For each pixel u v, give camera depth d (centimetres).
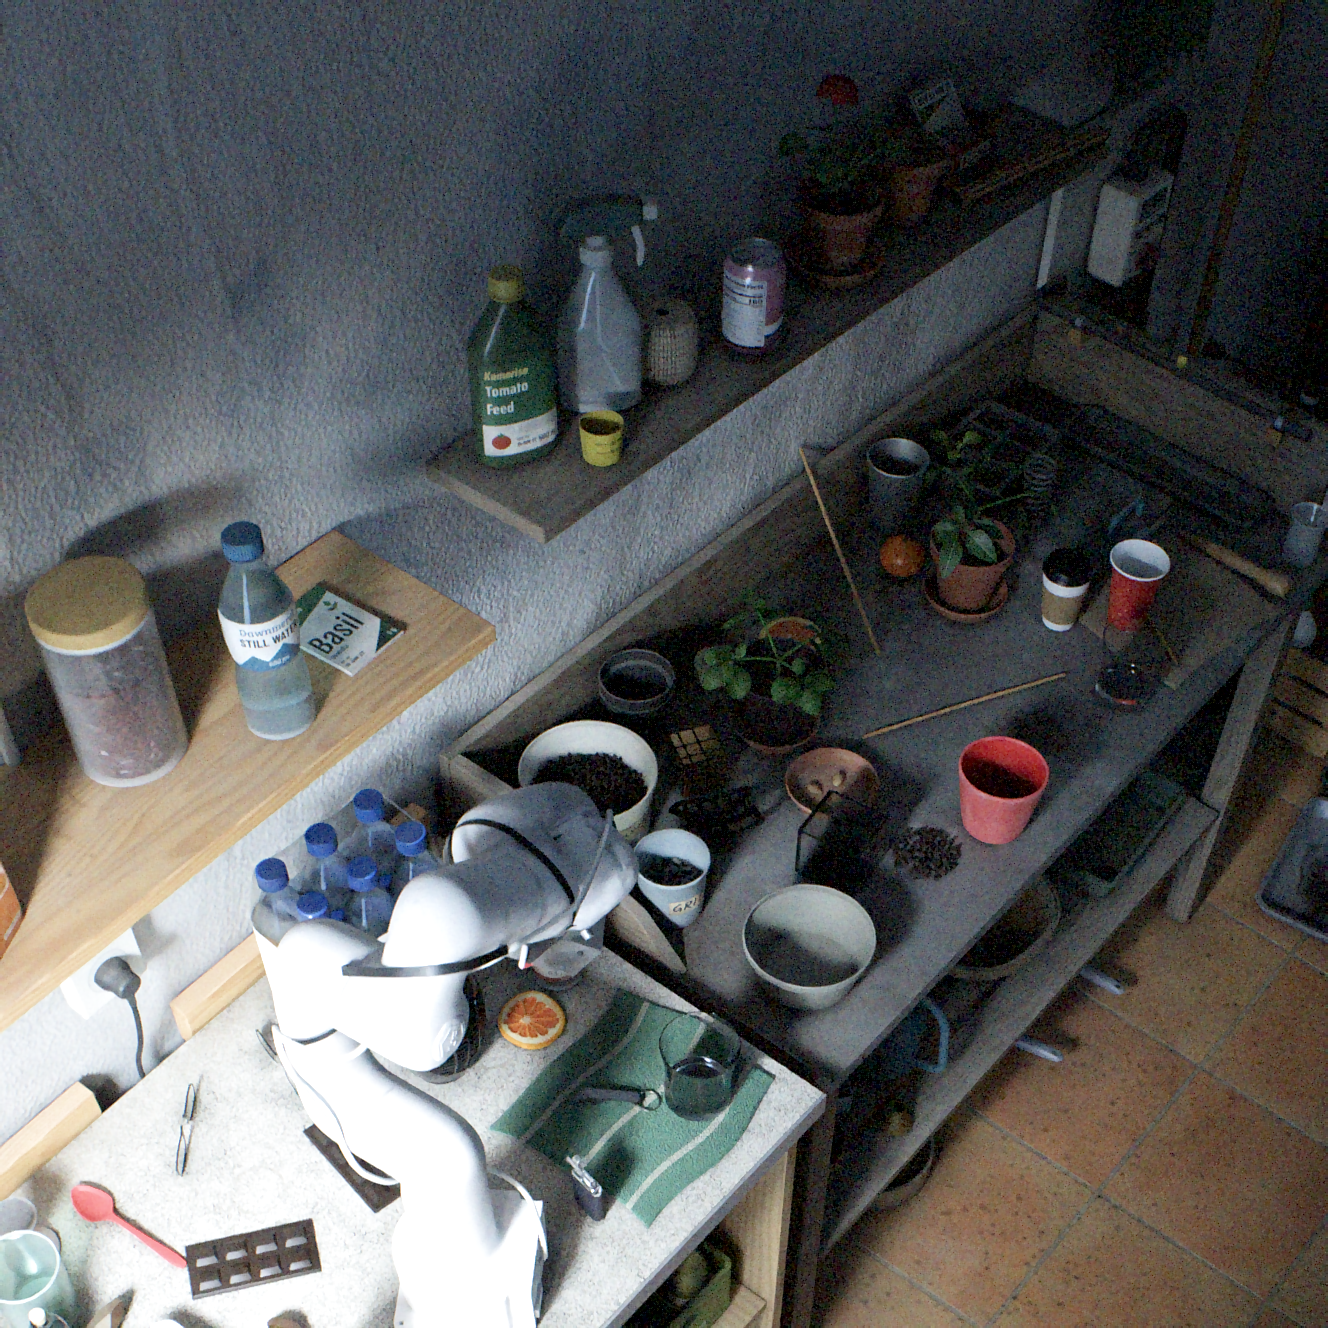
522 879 151.2
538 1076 201.2
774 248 188.3
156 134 133.9
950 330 258.8
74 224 133.0
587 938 171.0
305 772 161.5
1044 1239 301.2
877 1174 268.9
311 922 150.6
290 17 137.2
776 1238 231.3
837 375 240.7
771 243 188.2
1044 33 230.4
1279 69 296.1
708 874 223.3
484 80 158.5
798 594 249.9
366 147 152.4
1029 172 218.8
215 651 168.0
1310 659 345.9
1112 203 263.7
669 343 186.3
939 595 250.3
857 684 241.9
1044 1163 308.6
